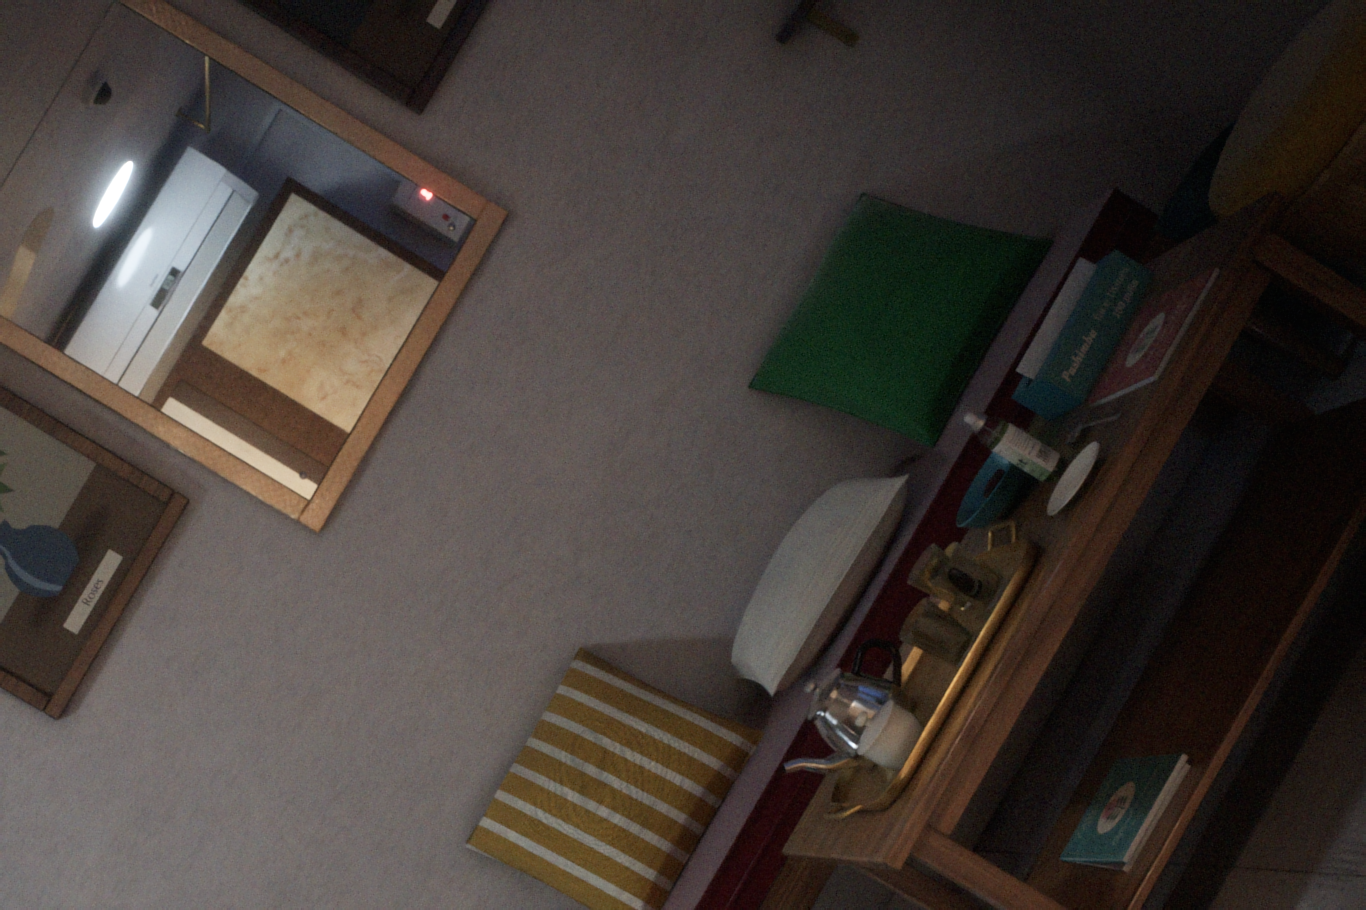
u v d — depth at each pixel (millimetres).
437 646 3970
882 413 3812
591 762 3819
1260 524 3106
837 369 3860
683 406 4006
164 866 3930
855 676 2978
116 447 3925
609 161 3996
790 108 4022
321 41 3928
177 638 3933
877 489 3588
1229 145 3128
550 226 3987
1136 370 2853
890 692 2960
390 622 3963
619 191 3997
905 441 4039
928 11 4043
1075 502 2816
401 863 3964
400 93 3944
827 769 2980
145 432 3929
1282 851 2905
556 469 3987
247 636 3943
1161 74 4078
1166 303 2895
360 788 3958
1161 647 3200
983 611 2919
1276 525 3049
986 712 2738
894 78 4038
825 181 4027
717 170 4012
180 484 3933
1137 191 4074
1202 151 4084
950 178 4046
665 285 4004
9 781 3909
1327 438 3051
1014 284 3777
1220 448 3998
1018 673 2783
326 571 3954
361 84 3960
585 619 3991
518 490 3982
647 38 4002
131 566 3907
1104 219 3593
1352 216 2971
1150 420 2756
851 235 3938
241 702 3942
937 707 2811
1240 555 3112
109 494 3906
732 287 4013
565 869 3807
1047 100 4061
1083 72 4066
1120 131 4072
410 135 3967
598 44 3994
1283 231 3024
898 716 2837
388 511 3963
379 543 3962
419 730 3967
